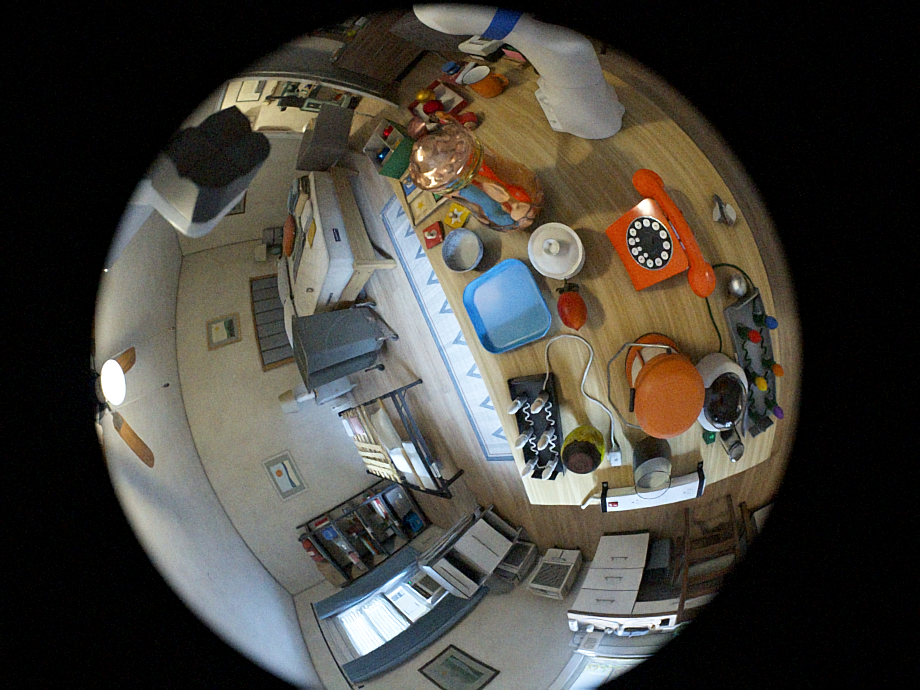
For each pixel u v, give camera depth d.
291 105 0.896
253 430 2.046
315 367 1.539
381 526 2.745
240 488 1.618
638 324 0.283
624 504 0.317
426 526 2.773
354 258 1.499
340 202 1.515
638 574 0.476
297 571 1.571
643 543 0.663
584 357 0.373
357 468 2.895
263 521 1.645
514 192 0.246
